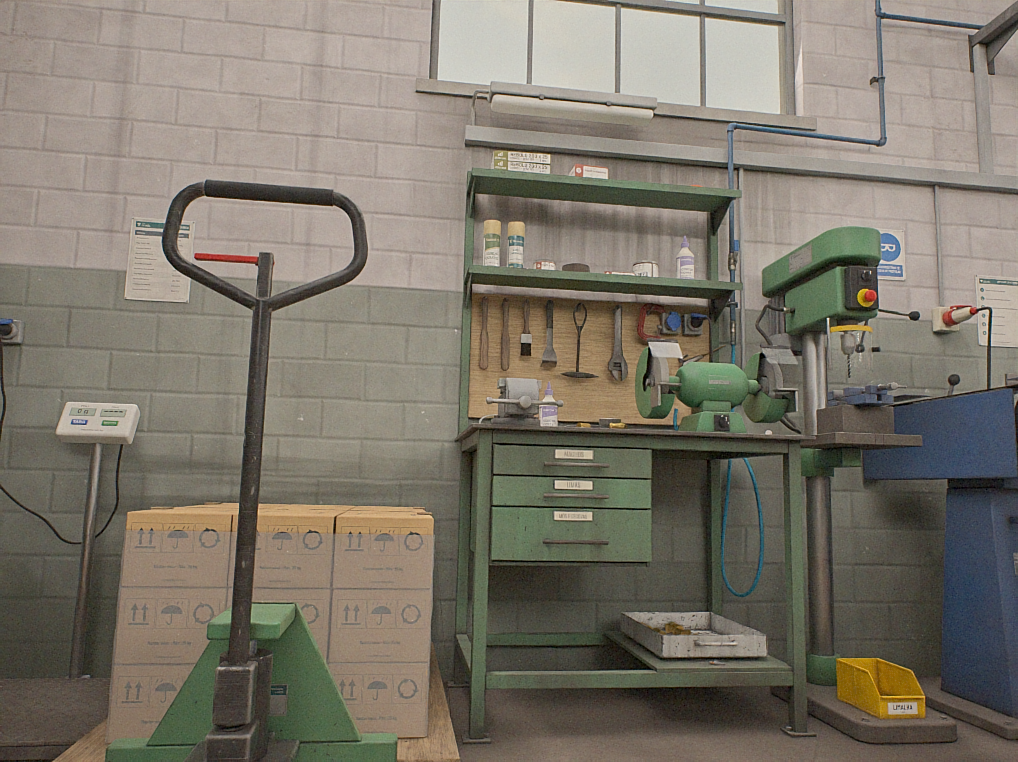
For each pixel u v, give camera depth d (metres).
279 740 1.391
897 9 3.400
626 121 3.008
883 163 3.290
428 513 1.928
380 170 2.962
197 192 1.334
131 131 2.842
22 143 2.780
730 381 2.432
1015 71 3.449
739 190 2.879
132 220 2.796
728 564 2.963
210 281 1.316
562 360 2.938
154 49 2.894
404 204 2.958
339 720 1.482
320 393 2.820
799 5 3.340
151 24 2.905
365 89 2.995
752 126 3.135
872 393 2.418
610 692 2.665
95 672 2.592
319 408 2.813
